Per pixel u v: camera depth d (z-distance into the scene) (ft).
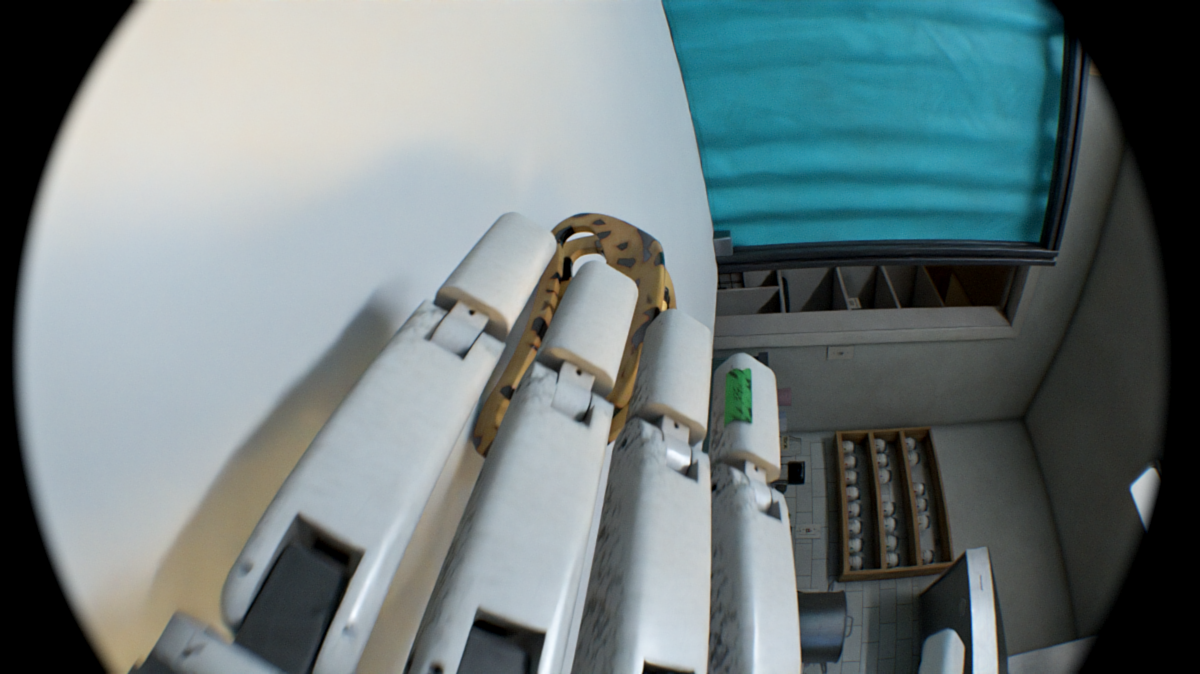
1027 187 1.792
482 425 0.434
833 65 1.890
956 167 1.959
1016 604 3.278
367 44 0.290
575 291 0.274
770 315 5.711
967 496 4.733
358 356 0.313
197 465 0.181
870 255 2.476
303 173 0.255
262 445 0.228
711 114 2.307
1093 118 1.991
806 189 2.472
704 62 2.116
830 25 1.735
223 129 0.187
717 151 2.508
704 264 2.247
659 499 0.200
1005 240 2.071
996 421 5.271
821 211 2.508
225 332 0.206
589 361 0.240
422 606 0.348
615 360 0.252
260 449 0.226
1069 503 3.375
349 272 0.304
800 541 5.379
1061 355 3.892
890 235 2.470
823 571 4.943
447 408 0.174
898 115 1.929
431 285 0.395
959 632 2.787
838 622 3.348
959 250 2.174
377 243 0.331
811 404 6.179
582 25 0.774
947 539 4.249
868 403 5.851
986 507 4.460
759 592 0.189
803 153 2.322
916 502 4.818
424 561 0.360
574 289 0.277
